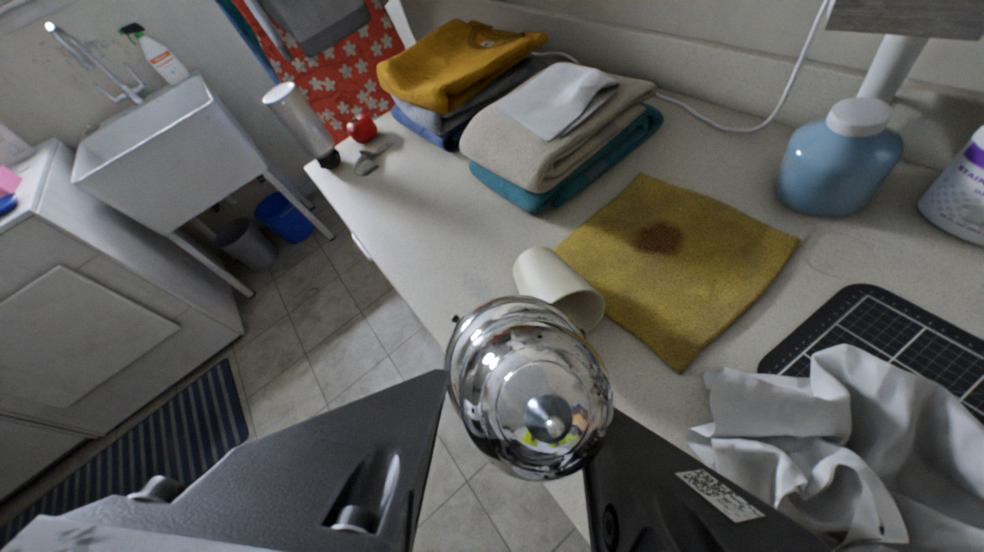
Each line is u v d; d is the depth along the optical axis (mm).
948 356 355
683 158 592
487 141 598
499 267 567
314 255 2141
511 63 725
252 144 1788
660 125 636
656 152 616
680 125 637
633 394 414
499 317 119
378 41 1291
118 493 1581
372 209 735
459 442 1325
